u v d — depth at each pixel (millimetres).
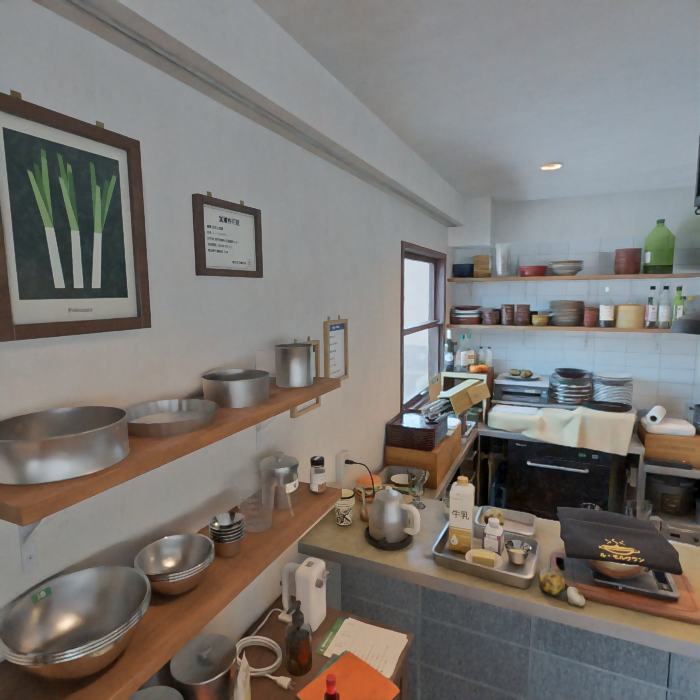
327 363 1677
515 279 3214
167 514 1030
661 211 3052
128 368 920
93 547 867
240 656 1227
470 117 1748
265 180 1311
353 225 1869
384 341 2258
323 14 1089
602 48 1257
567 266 3109
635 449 2751
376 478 1878
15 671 707
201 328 1103
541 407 3468
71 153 788
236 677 1031
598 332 3290
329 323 1669
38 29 738
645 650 1446
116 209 871
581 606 1231
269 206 1334
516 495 3077
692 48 1262
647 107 1670
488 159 2313
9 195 703
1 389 712
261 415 963
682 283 3048
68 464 613
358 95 1541
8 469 597
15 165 709
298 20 1112
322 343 1668
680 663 1409
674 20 1129
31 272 737
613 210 3167
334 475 1808
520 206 3413
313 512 1206
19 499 556
